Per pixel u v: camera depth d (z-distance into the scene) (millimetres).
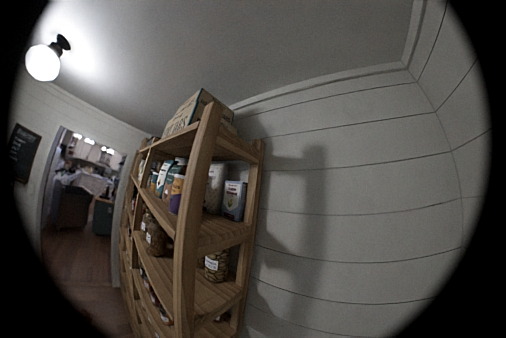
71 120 576
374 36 222
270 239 343
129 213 569
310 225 299
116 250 728
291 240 307
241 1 239
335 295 150
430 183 122
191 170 231
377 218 196
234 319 192
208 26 318
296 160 411
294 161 414
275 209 382
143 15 231
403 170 191
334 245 234
